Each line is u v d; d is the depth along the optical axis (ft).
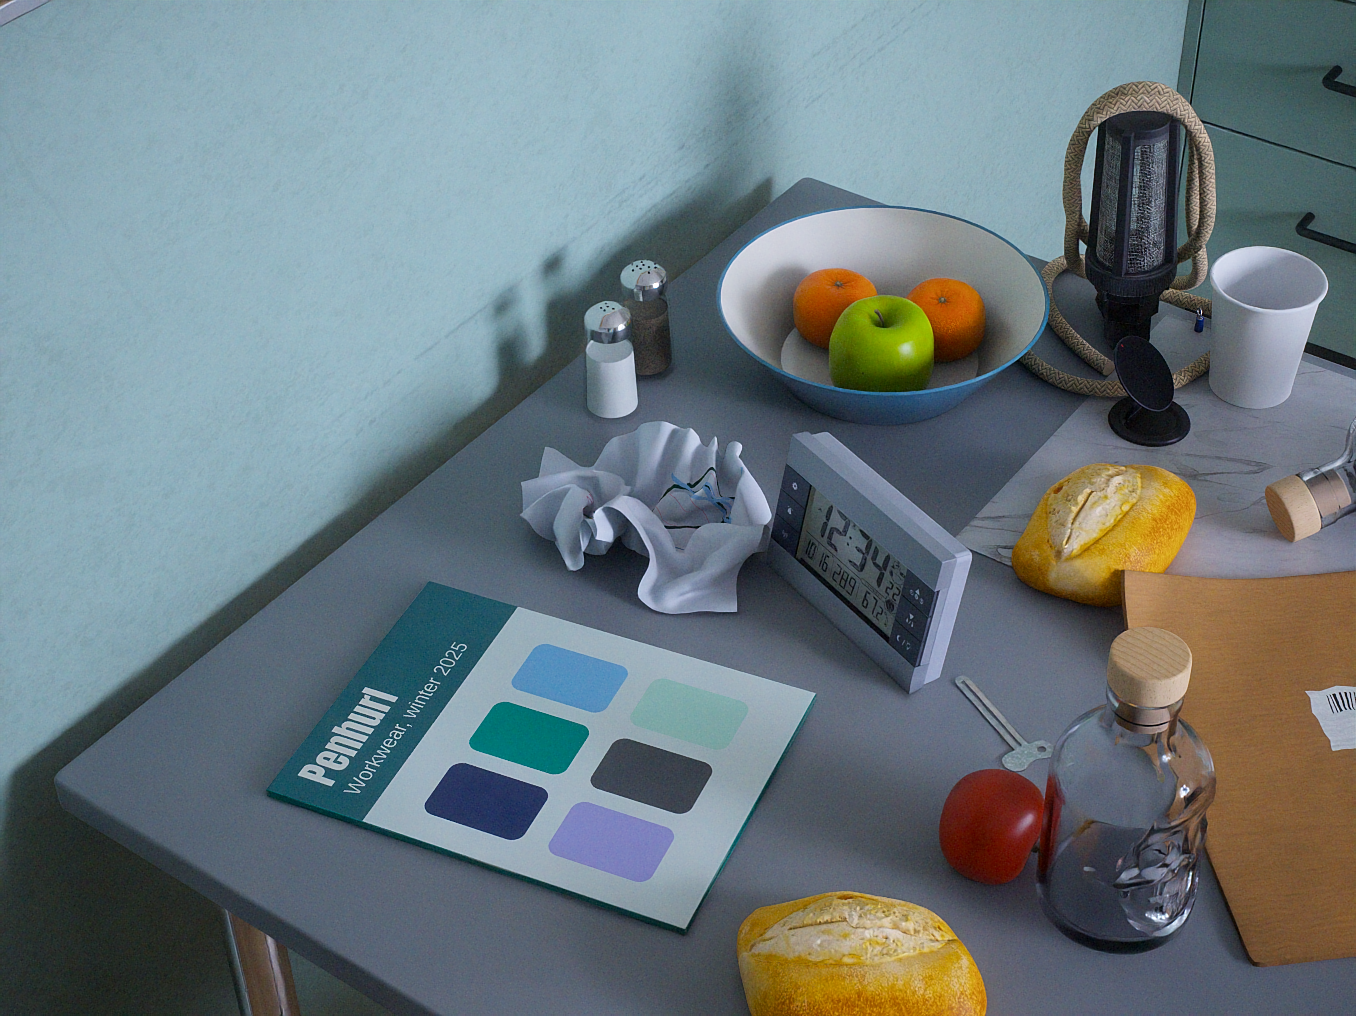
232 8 4.218
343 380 4.916
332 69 4.512
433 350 5.151
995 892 4.167
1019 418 5.251
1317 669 4.571
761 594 4.805
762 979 3.874
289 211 4.563
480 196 5.081
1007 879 4.117
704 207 5.915
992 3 6.885
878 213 5.578
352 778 4.394
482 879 4.217
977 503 5.020
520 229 5.259
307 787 4.378
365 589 4.844
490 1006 3.993
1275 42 8.102
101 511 4.432
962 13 6.742
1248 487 5.037
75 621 4.488
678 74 5.573
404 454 5.208
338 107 4.569
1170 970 4.022
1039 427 5.224
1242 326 5.103
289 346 4.721
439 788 4.369
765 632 4.715
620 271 5.690
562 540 4.786
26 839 4.611
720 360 5.449
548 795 4.349
